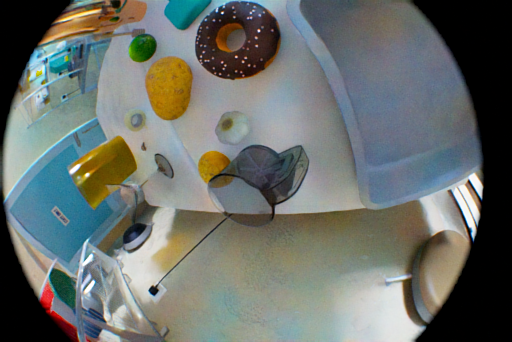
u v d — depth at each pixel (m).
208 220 0.734
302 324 0.191
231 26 0.108
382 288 0.154
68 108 0.646
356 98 0.119
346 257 0.286
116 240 1.002
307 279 0.295
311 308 0.219
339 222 0.392
